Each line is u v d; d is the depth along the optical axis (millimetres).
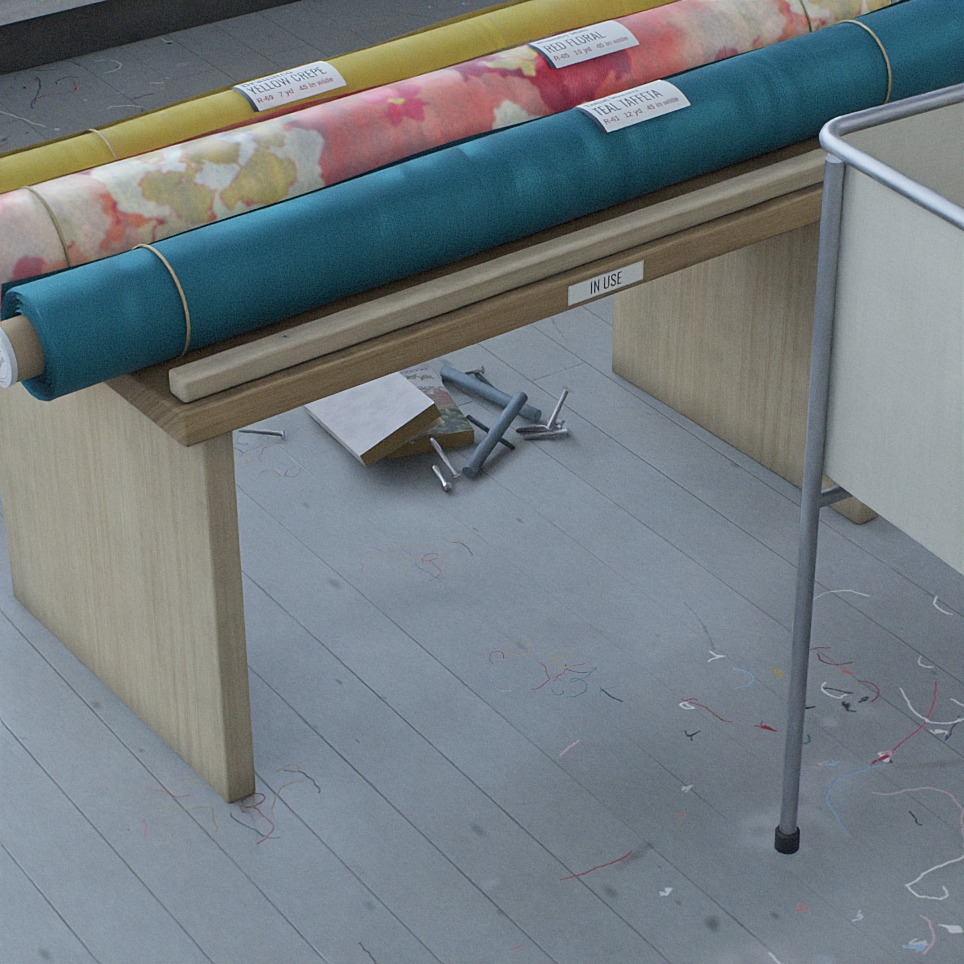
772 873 2399
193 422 2223
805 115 2613
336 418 3049
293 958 2306
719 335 2996
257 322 2301
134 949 2317
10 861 2421
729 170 2620
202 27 4161
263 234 2290
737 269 2929
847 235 2095
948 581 2804
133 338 2215
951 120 2163
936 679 2653
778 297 2885
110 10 4059
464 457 3030
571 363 3219
